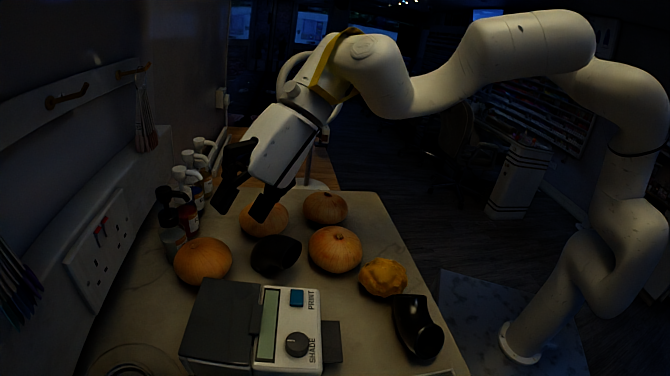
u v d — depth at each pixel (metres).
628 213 0.255
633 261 0.234
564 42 0.228
